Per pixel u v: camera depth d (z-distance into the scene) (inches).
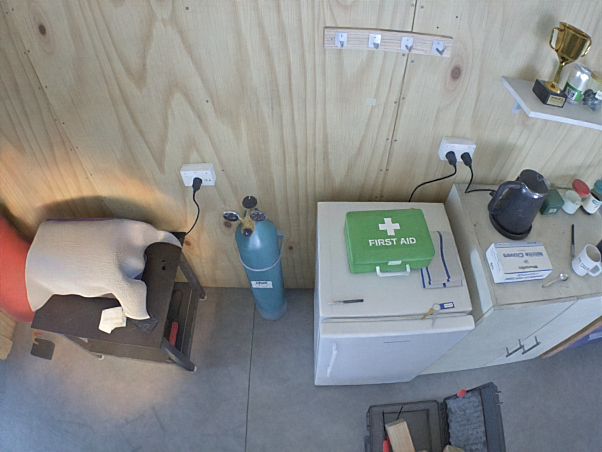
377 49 32.35
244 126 41.83
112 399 60.01
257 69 35.37
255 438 56.97
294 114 40.41
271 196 52.47
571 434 50.83
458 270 41.75
